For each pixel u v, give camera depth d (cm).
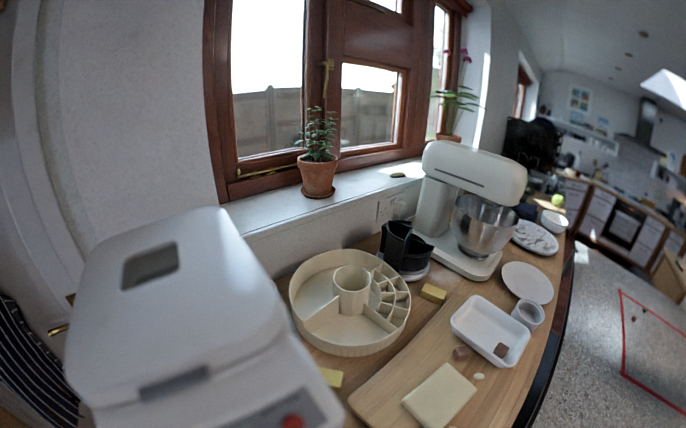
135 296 15.6
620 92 141.6
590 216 202.2
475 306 47.6
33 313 16.9
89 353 8.8
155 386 10.5
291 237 58.9
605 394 21.2
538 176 140.6
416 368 35.9
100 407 7.0
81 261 24.4
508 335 39.5
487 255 64.3
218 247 23.7
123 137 25.9
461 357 35.7
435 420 24.9
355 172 87.9
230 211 57.9
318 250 67.3
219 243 24.4
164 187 34.3
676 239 81.0
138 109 26.0
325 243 68.0
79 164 21.3
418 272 60.9
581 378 29.3
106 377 8.4
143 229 25.5
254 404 14.2
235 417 12.9
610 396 19.7
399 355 38.7
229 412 13.0
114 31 16.8
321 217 63.0
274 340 18.5
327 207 61.7
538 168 133.8
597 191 187.6
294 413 15.1
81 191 22.8
